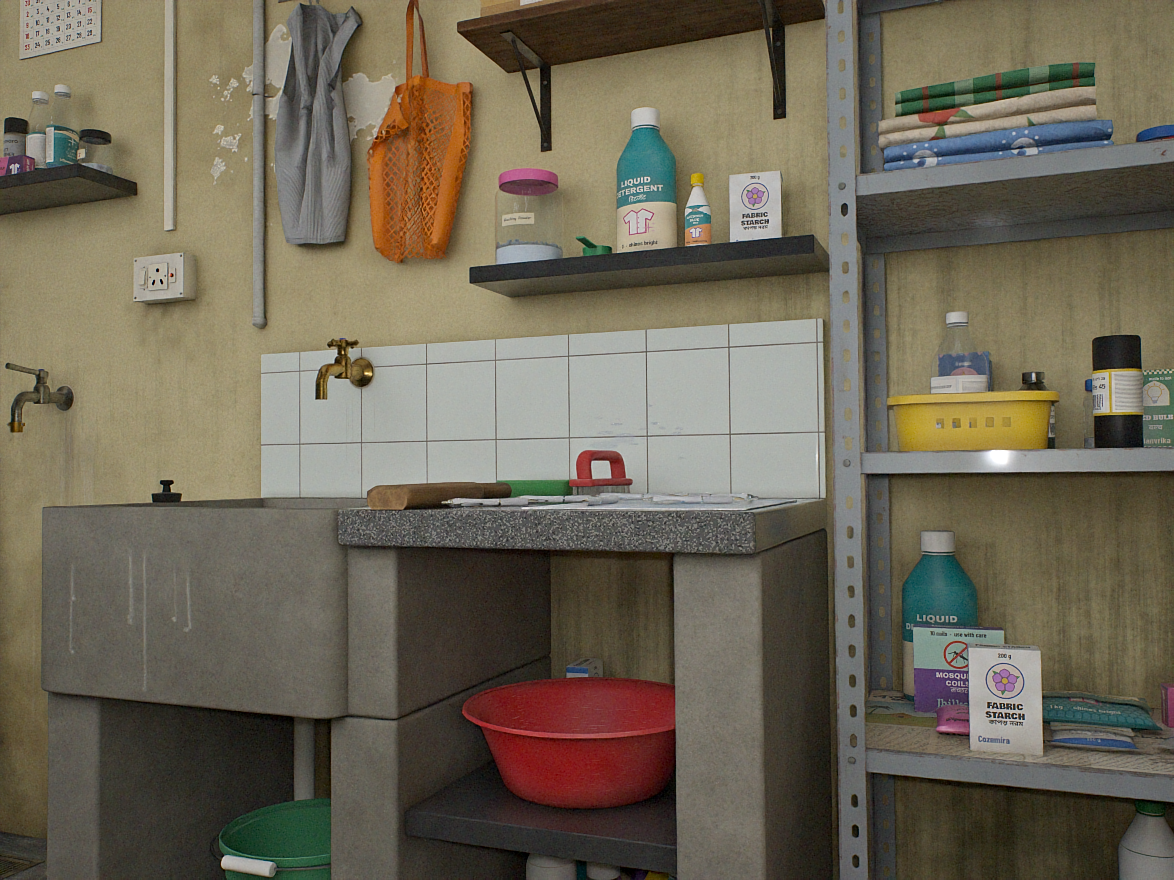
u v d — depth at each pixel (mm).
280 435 2079
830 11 1317
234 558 1440
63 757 1594
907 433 1327
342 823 1397
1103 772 1181
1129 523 1515
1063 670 1544
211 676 1451
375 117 2035
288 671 1401
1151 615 1501
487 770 1563
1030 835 1555
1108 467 1187
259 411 2125
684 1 1634
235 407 2149
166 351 2224
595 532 1235
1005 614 1576
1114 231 1522
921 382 1631
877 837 1632
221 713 1823
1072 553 1543
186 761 1742
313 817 1770
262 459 2095
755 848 1183
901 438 1340
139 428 2247
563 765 1347
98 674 1531
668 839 1263
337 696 1388
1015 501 1575
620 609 1814
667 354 1772
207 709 1790
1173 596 1491
